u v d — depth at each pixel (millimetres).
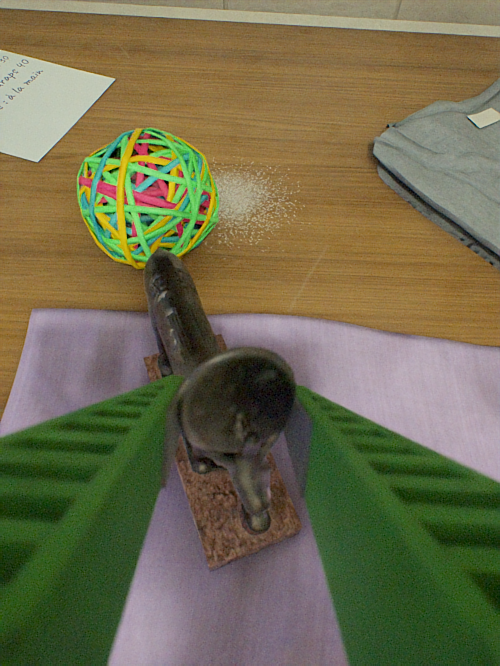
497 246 282
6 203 296
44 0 421
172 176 227
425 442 225
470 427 230
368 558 55
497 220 293
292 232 295
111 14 424
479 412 234
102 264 274
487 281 281
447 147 320
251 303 265
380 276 279
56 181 309
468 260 289
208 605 187
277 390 107
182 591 188
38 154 320
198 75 380
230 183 315
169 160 227
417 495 60
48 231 286
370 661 51
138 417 86
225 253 283
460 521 51
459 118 337
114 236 236
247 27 423
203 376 99
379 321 262
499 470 220
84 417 78
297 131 348
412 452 78
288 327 255
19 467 57
